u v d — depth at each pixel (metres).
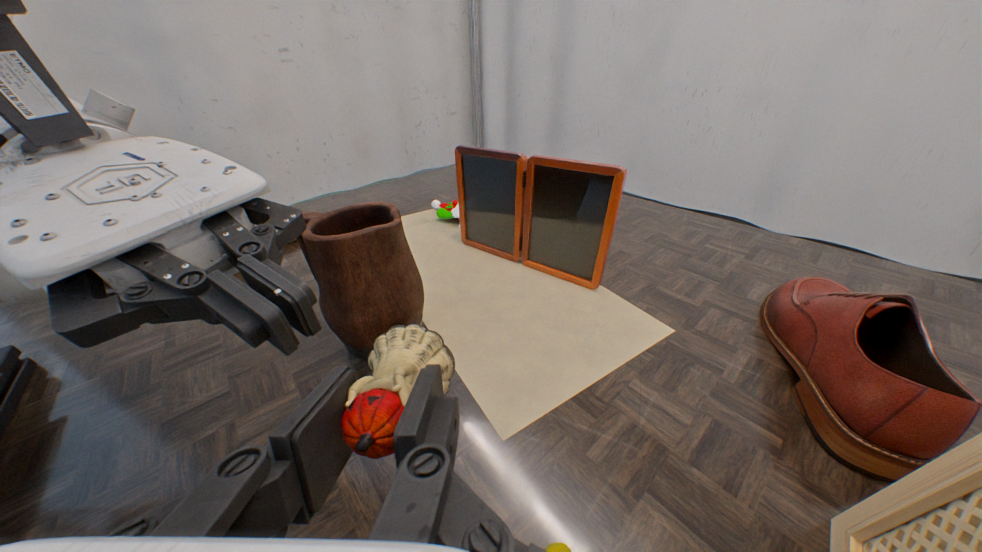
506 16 0.942
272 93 0.773
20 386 0.374
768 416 0.313
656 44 0.681
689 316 0.439
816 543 0.231
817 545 0.230
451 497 0.072
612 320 0.438
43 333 0.467
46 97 0.149
